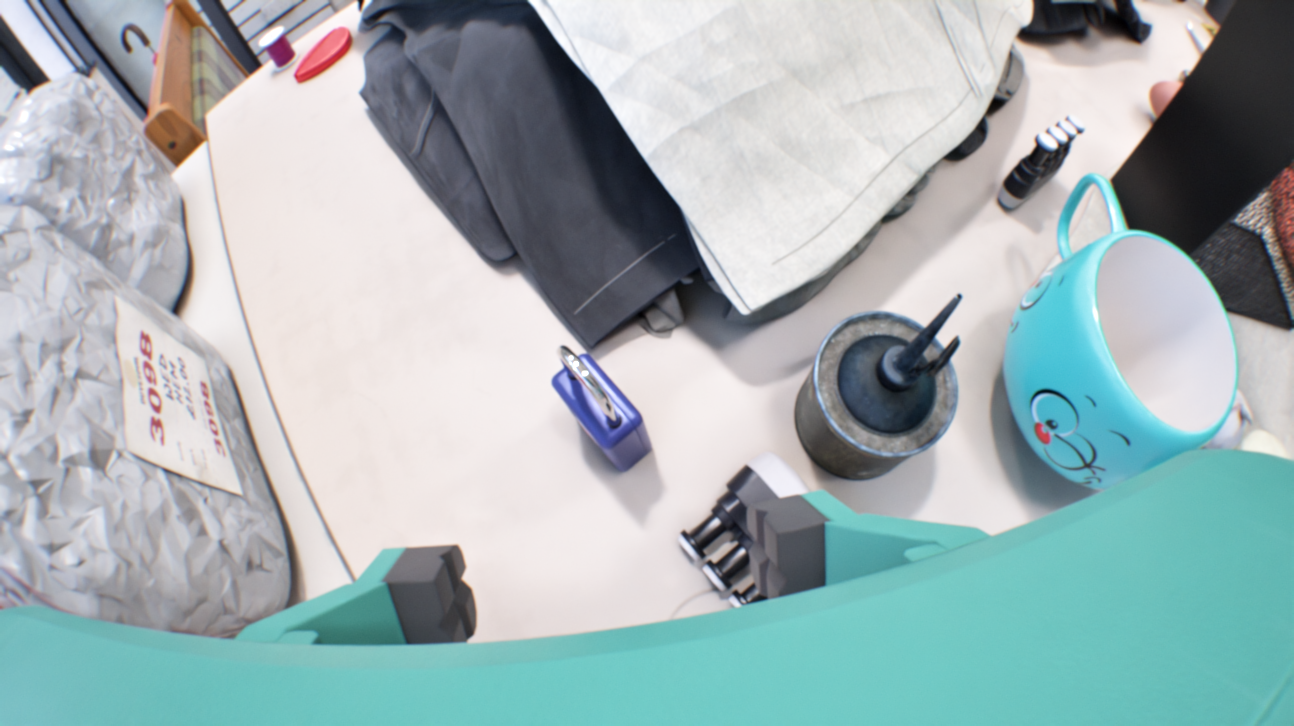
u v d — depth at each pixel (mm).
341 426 283
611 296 284
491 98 264
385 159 365
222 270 377
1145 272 206
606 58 205
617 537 256
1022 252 309
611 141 267
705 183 223
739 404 279
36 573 92
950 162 339
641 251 279
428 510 264
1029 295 230
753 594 231
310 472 273
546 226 281
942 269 306
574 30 205
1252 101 161
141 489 165
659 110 209
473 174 305
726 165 222
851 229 244
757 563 93
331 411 287
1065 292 194
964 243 313
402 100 318
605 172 273
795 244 240
